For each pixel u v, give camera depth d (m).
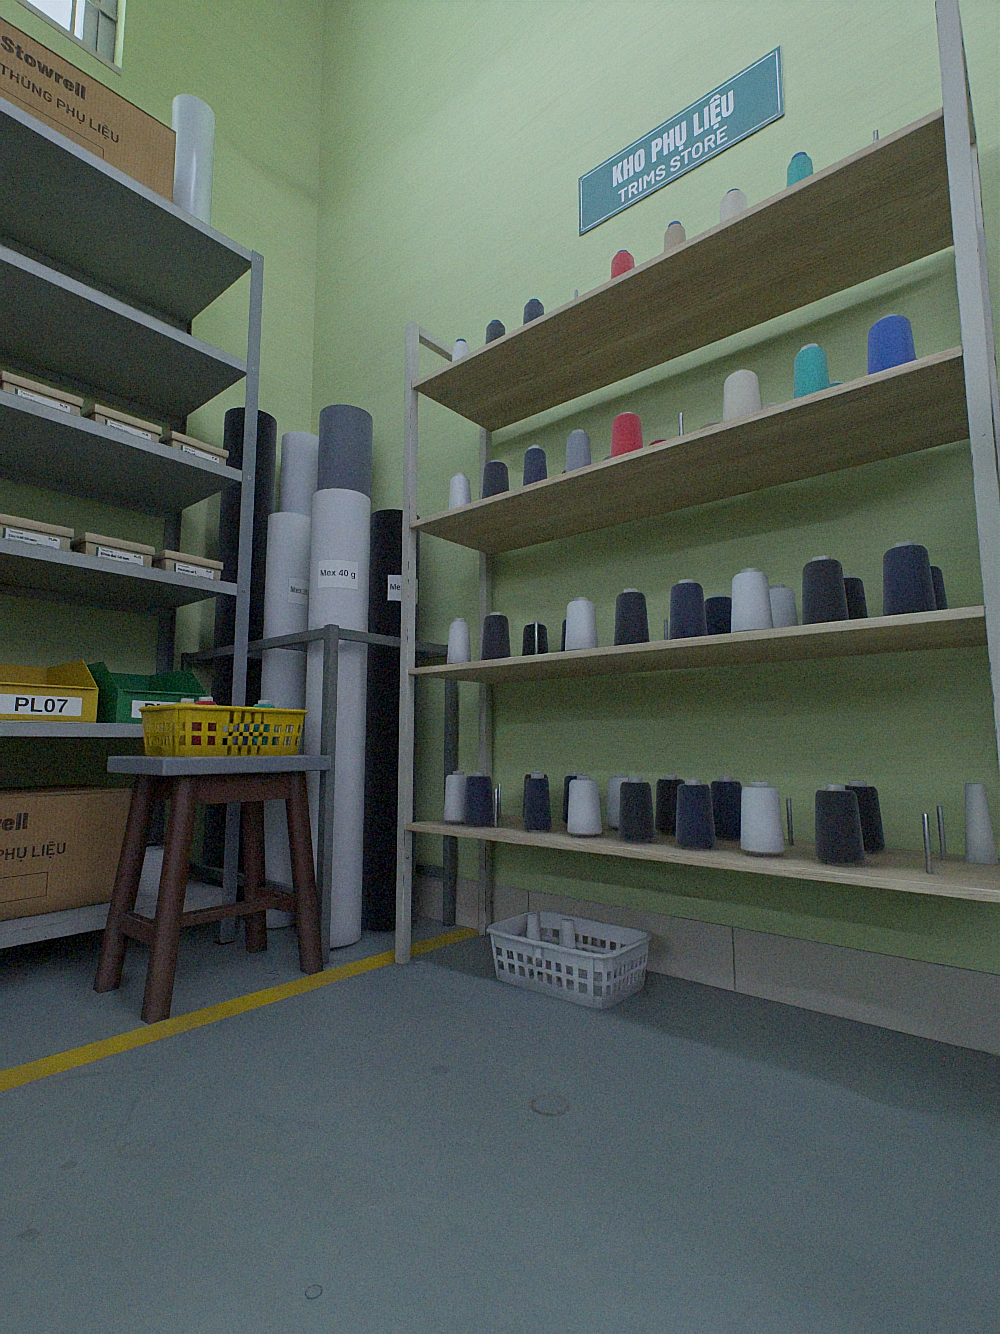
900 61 1.248
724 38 1.489
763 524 1.333
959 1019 1.057
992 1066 0.991
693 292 1.259
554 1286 0.586
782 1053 1.028
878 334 0.983
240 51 2.346
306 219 2.507
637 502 1.389
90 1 2.027
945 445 1.143
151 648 1.954
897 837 1.137
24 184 1.582
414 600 1.547
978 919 1.057
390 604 1.781
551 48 1.830
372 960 1.466
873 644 1.054
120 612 1.897
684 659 1.238
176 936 1.185
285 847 1.741
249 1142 0.797
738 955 1.284
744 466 1.211
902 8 1.254
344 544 1.654
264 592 2.003
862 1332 0.543
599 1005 1.198
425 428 2.030
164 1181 0.727
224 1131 0.820
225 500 1.997
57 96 1.525
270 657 1.793
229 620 1.941
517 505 1.407
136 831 1.329
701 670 1.389
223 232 2.239
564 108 1.779
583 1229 0.655
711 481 1.280
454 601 1.882
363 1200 0.696
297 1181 0.726
